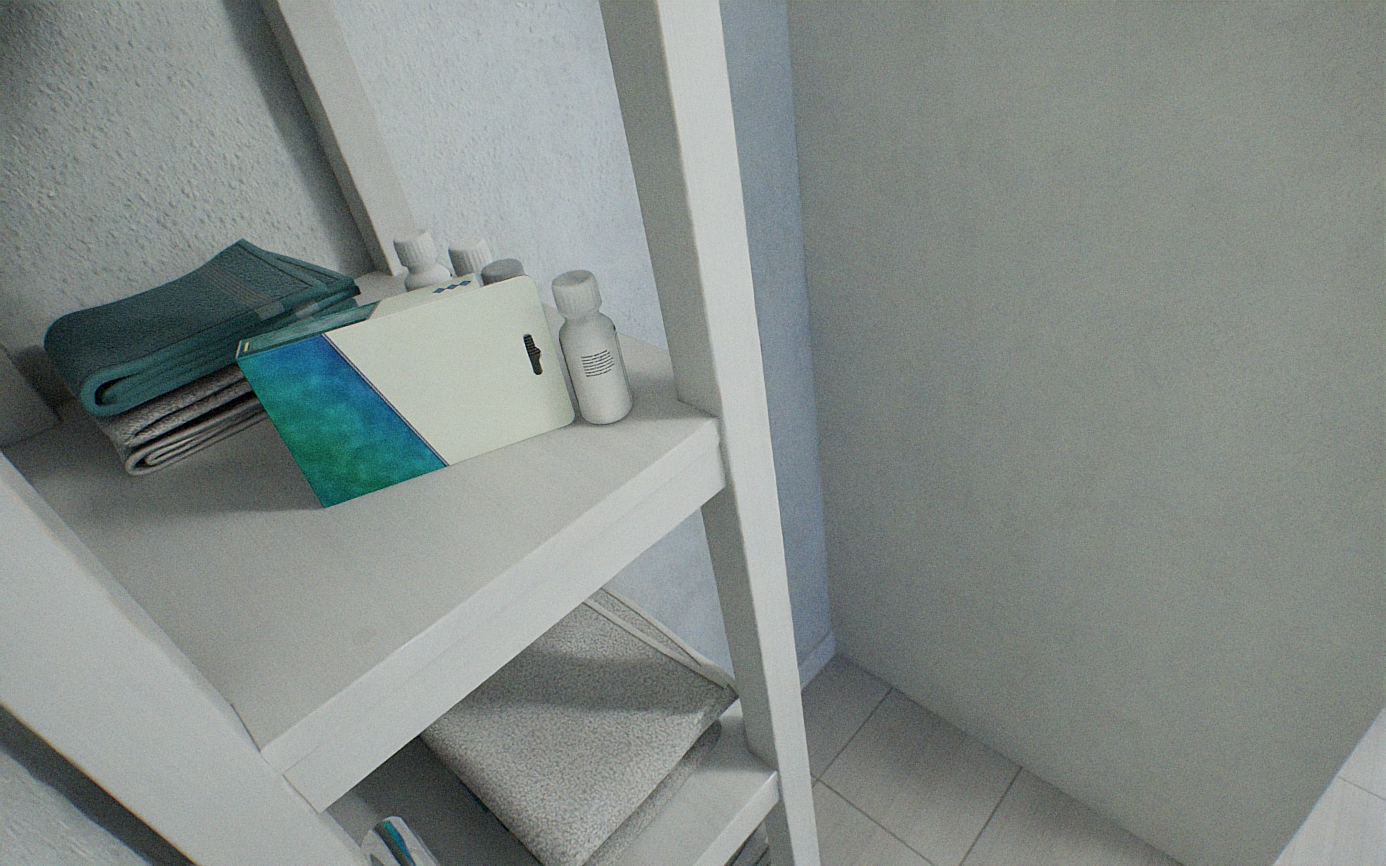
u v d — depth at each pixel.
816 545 1.542
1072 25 0.763
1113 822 1.389
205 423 0.473
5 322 0.527
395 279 0.665
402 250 0.484
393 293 0.639
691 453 0.421
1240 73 0.689
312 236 0.655
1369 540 0.823
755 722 0.631
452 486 0.408
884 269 1.092
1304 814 1.077
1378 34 0.614
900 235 1.042
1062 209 0.868
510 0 0.713
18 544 0.208
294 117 0.615
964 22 0.834
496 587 0.348
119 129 0.538
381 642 0.325
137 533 0.412
